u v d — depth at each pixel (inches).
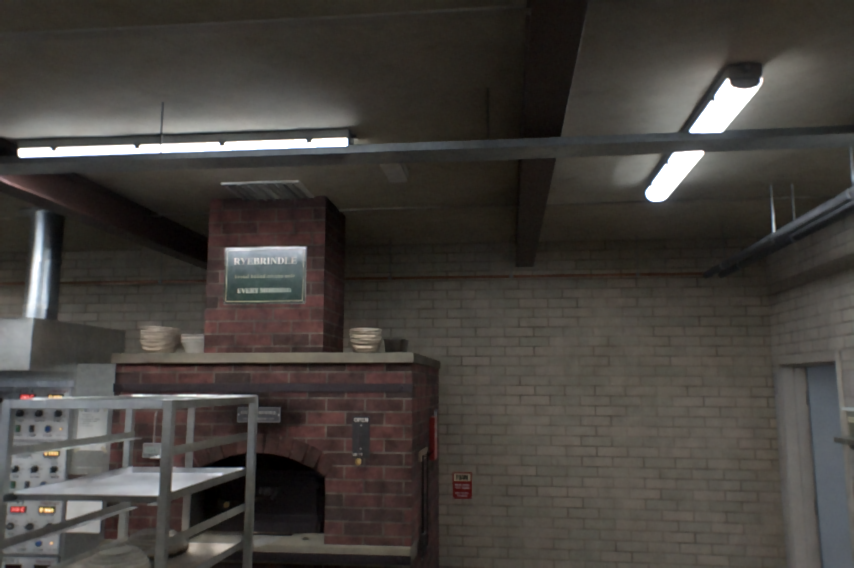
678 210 186.46
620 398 218.02
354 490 161.37
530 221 163.73
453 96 113.12
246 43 95.93
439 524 219.20
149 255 242.31
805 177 157.05
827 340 177.58
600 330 221.46
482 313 226.45
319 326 168.29
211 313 171.83
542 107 96.59
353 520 160.49
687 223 201.37
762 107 117.69
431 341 227.14
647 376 217.97
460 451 221.43
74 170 117.82
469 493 219.24
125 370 171.57
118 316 240.62
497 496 218.32
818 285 182.14
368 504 160.58
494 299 226.61
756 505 209.54
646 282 221.82
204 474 95.76
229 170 152.66
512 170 151.95
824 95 112.97
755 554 207.82
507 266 227.56
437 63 101.57
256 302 170.71
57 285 188.65
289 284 170.36
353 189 167.07
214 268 173.29
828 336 176.99
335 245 181.57
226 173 154.84
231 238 173.83
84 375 172.60
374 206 182.93
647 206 182.33
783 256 204.59
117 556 77.44
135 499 73.91
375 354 163.83
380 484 160.87
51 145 133.28
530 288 225.75
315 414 164.76
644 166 149.10
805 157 143.37
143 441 168.66
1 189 138.64
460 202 178.67
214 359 168.14
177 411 168.69
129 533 166.06
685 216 193.06
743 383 214.50
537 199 144.32
